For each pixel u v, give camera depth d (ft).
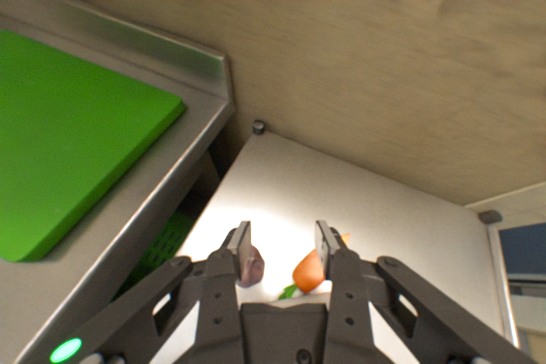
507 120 0.763
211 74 1.046
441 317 0.186
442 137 0.927
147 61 1.148
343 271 0.252
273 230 0.965
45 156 0.799
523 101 0.694
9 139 0.815
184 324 0.752
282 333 0.175
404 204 1.129
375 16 0.651
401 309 0.263
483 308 0.913
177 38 0.966
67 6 1.024
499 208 1.152
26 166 0.770
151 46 1.038
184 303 0.271
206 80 1.098
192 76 1.113
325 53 0.807
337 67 0.836
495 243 1.047
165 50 1.025
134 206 0.811
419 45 0.671
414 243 1.023
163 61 1.099
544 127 0.737
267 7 0.746
